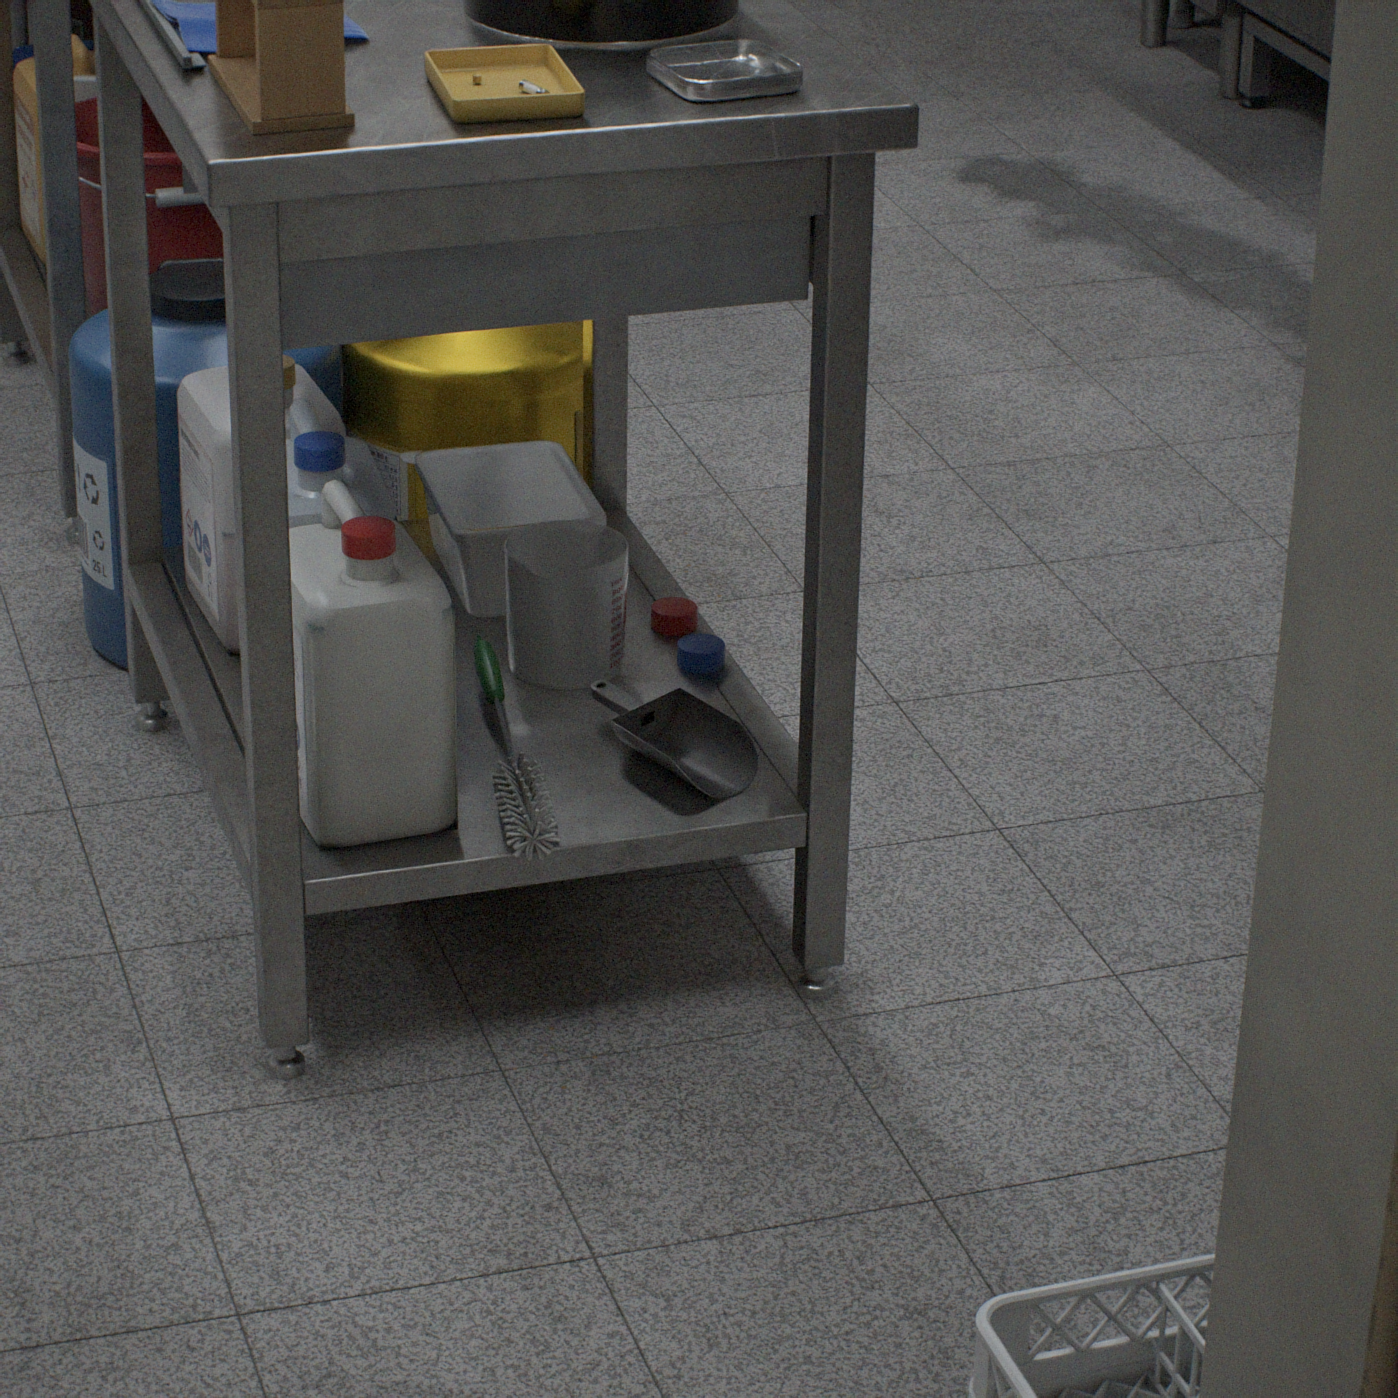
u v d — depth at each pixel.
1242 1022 1.346
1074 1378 2.150
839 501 3.066
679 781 3.257
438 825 3.152
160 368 3.734
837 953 3.276
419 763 3.116
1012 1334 2.119
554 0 3.033
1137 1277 2.127
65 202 4.025
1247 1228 1.363
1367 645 1.207
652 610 3.542
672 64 2.979
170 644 3.508
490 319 2.945
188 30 3.025
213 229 4.151
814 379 3.037
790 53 3.032
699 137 2.856
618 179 2.882
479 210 2.858
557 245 2.934
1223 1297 1.394
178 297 3.771
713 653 3.455
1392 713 1.195
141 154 3.489
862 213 2.951
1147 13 6.197
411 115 2.856
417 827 3.144
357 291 2.899
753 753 3.252
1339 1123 1.273
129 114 3.467
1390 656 1.192
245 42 2.962
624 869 3.171
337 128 2.823
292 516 3.207
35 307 4.379
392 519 3.237
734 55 2.999
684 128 2.849
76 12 5.105
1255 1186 1.352
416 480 3.867
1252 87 5.874
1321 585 1.236
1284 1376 1.345
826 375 3.009
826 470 3.049
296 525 3.209
